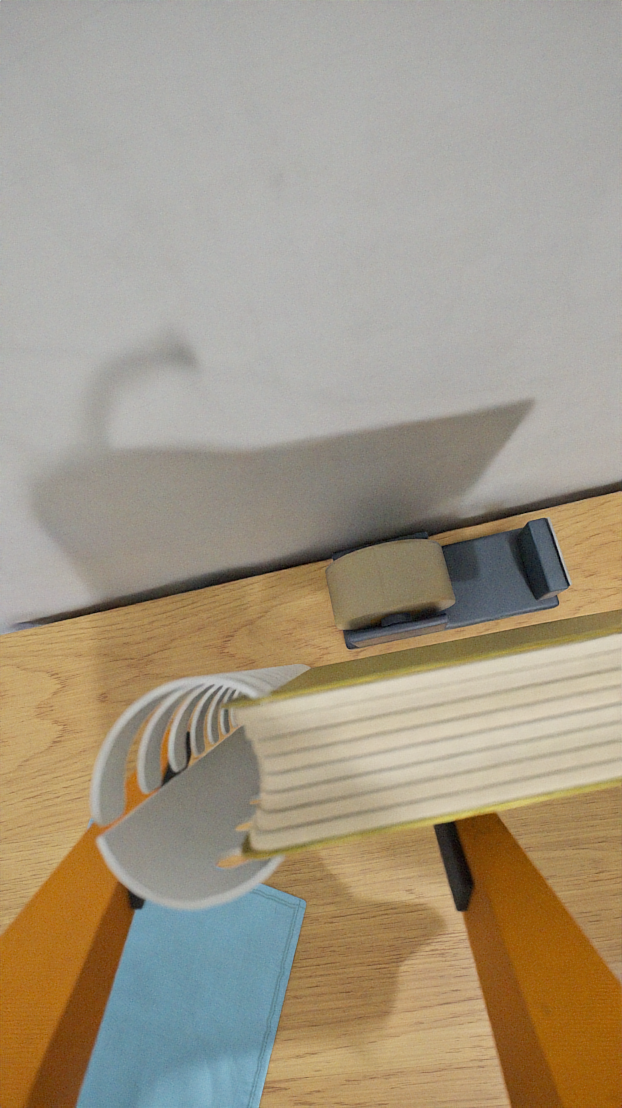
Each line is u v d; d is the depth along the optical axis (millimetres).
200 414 236
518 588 415
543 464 384
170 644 475
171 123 120
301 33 108
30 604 484
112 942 67
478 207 157
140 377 203
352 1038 373
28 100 110
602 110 136
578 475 425
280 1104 371
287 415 251
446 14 110
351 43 111
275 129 125
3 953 58
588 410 309
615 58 124
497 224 165
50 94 110
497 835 79
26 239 140
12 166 122
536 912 67
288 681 101
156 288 164
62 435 231
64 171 125
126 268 154
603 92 132
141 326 178
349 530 450
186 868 61
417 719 57
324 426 268
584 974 59
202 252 154
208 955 403
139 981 407
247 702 57
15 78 106
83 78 108
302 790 55
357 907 393
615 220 173
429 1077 359
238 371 211
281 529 413
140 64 108
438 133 134
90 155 123
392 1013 372
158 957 409
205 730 449
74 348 182
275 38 108
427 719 57
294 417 254
